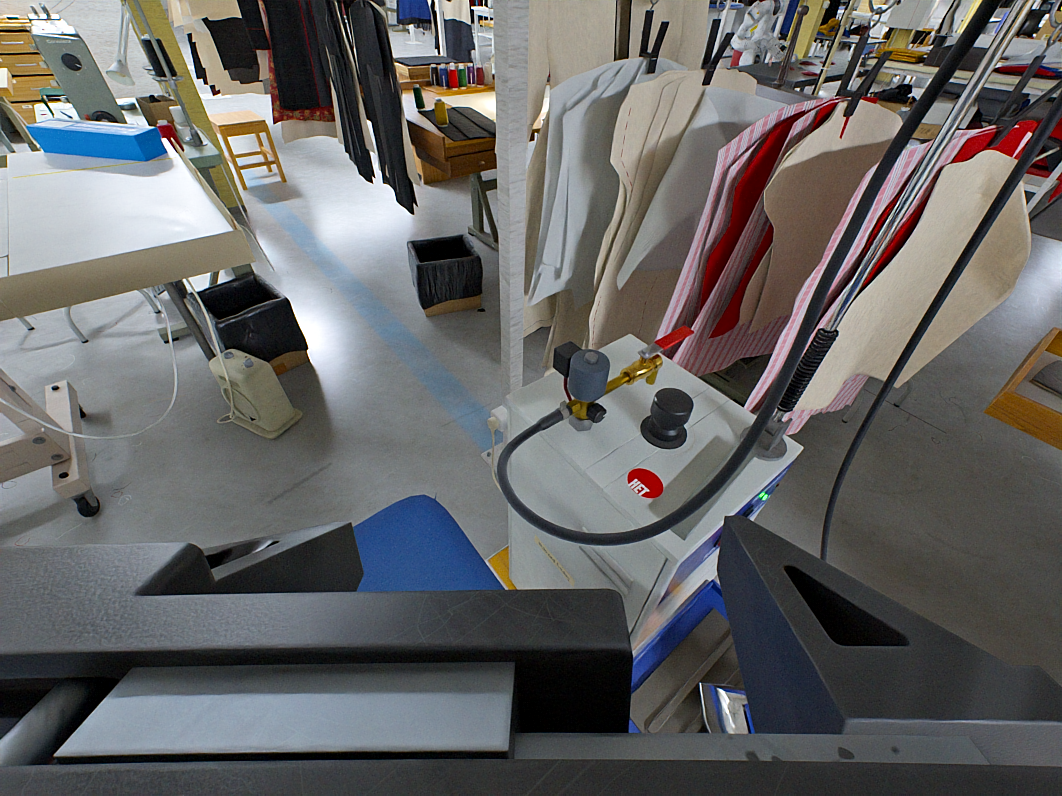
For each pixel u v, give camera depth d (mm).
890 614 77
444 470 1736
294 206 3440
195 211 1294
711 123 1023
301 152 4341
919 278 897
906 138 353
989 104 5192
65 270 942
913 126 348
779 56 4627
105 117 1837
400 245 3061
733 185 889
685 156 1054
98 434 1794
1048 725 61
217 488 1638
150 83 4751
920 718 62
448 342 2314
